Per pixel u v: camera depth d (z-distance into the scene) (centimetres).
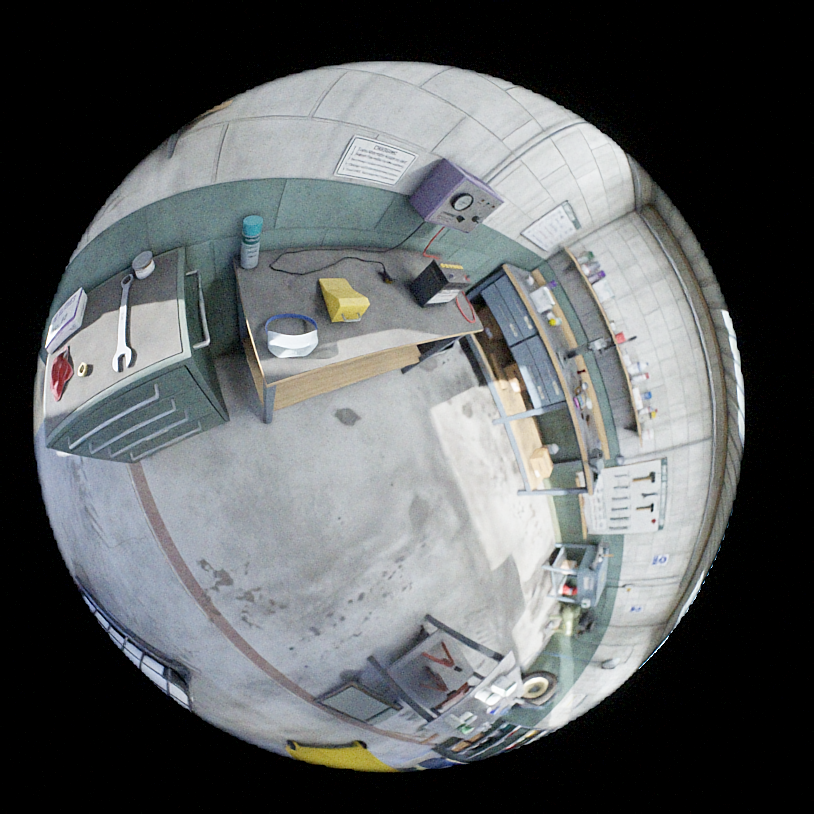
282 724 54.7
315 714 75.8
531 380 180.8
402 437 175.4
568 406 161.9
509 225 104.8
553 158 42.7
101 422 32.3
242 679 68.7
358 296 73.4
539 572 236.6
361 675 109.8
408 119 30.3
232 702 49.1
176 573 79.8
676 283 67.0
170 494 92.1
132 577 59.0
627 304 124.2
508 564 207.1
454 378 217.5
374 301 88.1
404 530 159.3
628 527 166.7
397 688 82.7
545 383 170.9
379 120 29.5
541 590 235.6
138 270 31.0
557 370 157.3
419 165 52.7
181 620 68.2
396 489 163.6
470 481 200.3
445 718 49.4
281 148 30.3
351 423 158.2
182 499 95.5
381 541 149.2
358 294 75.4
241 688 63.3
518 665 190.8
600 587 172.9
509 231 111.9
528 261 166.7
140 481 82.5
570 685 106.1
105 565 46.4
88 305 22.0
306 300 73.7
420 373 197.7
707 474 68.9
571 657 168.6
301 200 54.1
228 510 108.5
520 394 240.5
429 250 115.9
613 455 180.0
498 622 185.5
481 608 177.8
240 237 56.4
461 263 143.0
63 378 16.4
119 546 60.8
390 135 36.8
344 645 114.6
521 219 99.0
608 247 113.1
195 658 58.5
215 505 105.3
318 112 21.4
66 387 18.1
